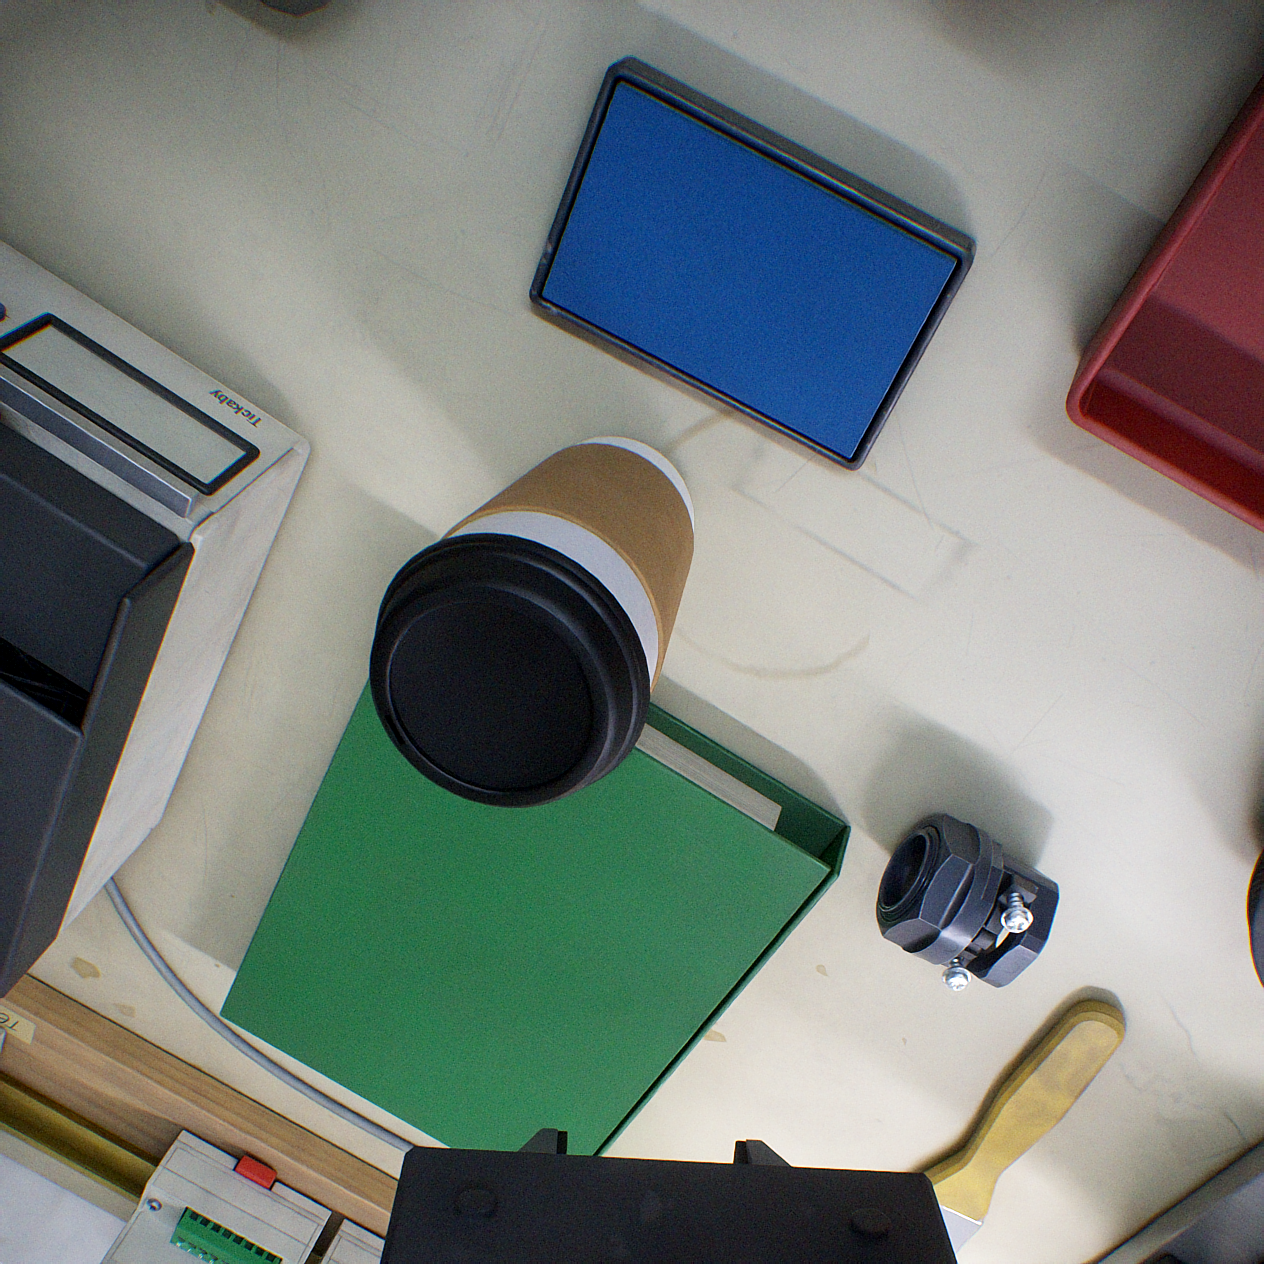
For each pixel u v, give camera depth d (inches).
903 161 13.01
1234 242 12.56
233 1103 23.90
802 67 12.76
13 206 15.53
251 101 14.19
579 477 13.73
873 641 16.04
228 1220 23.19
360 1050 21.05
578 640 12.12
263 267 15.23
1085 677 15.63
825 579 15.74
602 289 13.94
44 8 14.13
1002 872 16.18
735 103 13.08
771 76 12.87
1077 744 16.15
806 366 13.88
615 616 12.33
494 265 14.58
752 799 17.40
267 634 18.19
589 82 13.29
